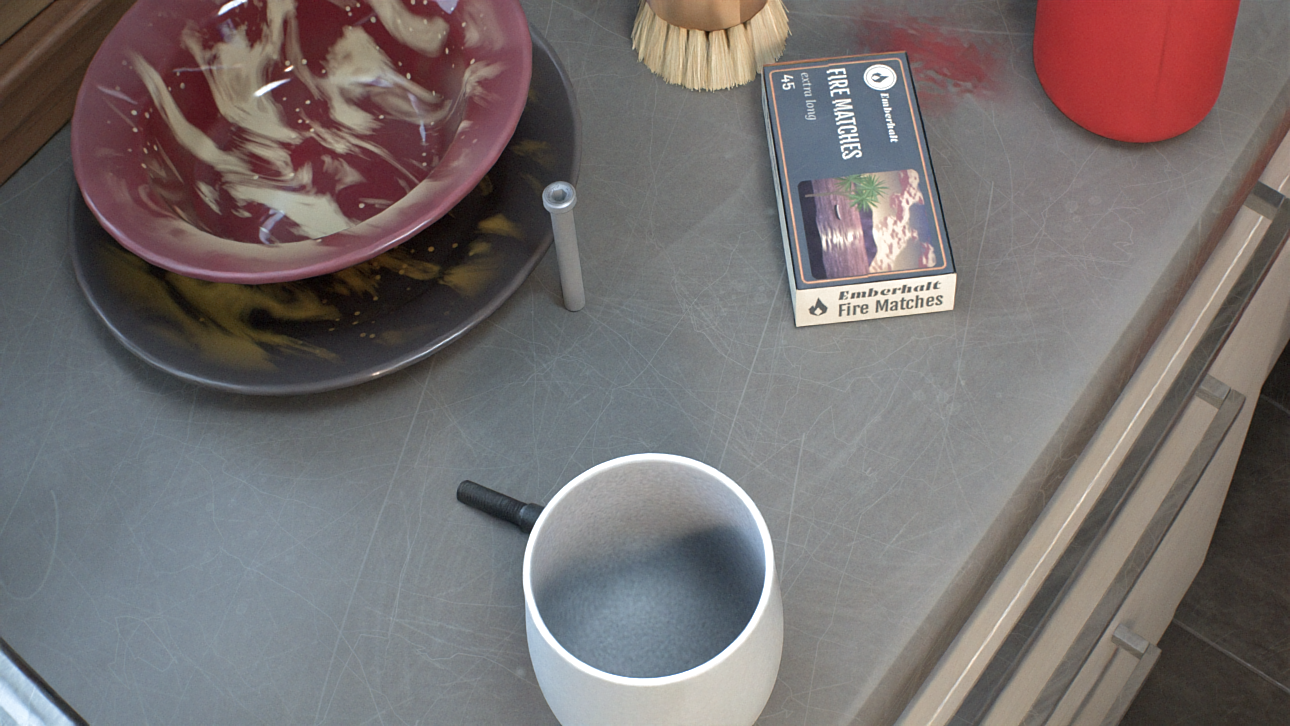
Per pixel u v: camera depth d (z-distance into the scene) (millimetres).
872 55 718
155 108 693
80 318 694
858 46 750
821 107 702
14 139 732
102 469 652
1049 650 969
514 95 659
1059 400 641
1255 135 710
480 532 626
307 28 731
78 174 653
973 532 613
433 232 697
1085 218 689
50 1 735
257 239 690
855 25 757
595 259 693
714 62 732
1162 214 687
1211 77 682
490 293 661
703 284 682
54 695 594
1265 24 745
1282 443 1721
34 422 666
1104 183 698
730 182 711
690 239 695
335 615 610
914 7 761
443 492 637
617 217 704
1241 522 1674
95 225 698
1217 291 914
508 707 587
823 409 646
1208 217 689
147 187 661
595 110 738
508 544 623
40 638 611
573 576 579
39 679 599
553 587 570
